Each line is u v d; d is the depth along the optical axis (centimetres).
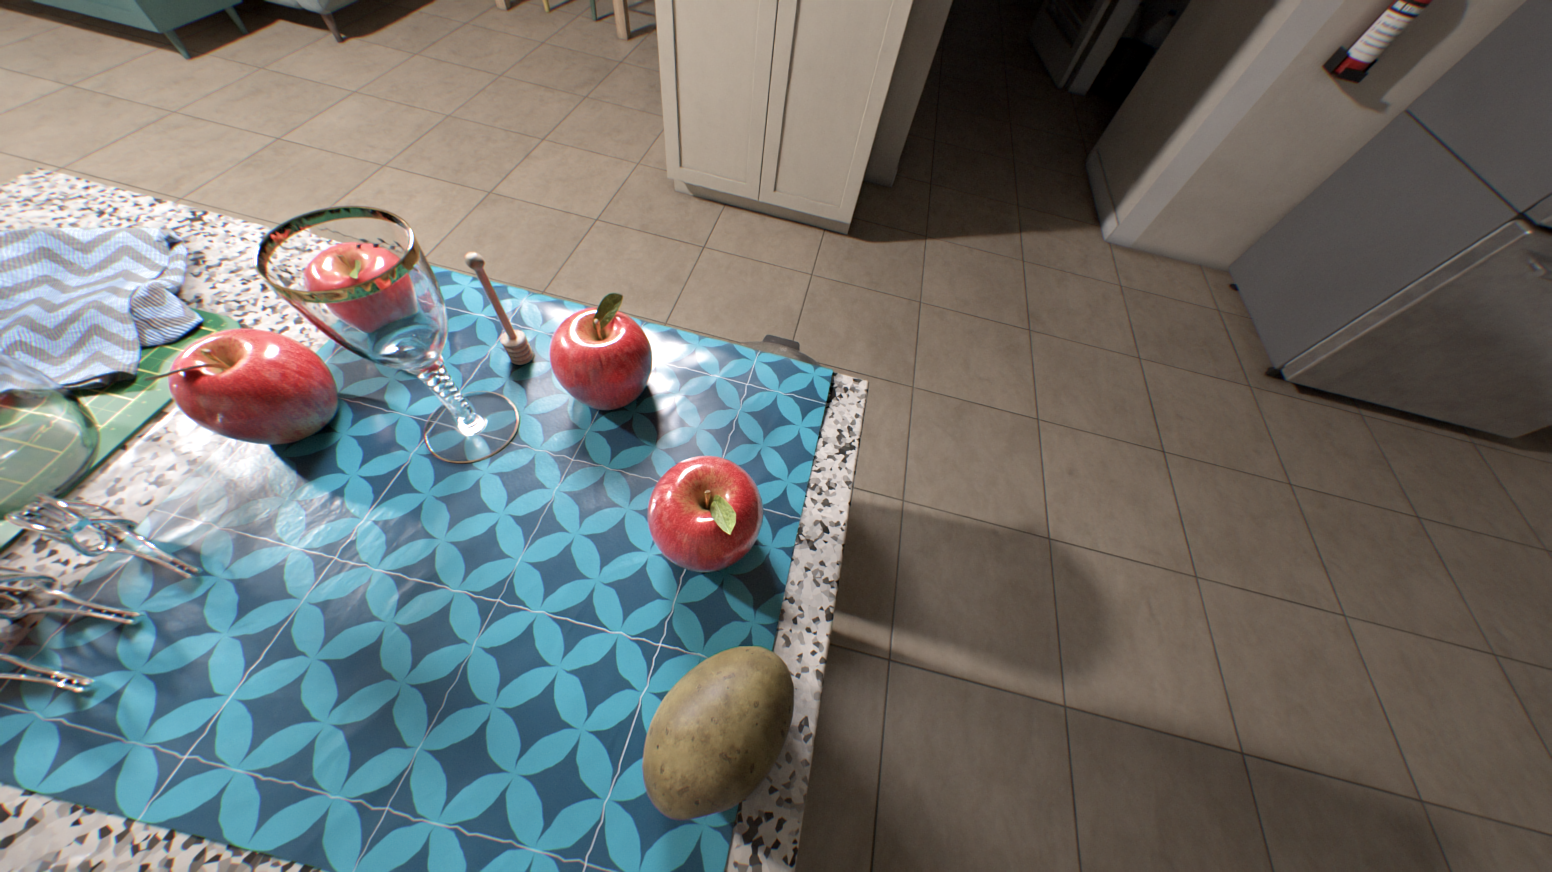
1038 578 137.9
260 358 32.2
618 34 283.9
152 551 31.8
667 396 43.5
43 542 31.4
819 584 36.4
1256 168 198.4
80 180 48.6
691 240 197.1
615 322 37.8
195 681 28.6
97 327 38.0
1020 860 103.1
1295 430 182.9
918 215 227.4
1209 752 119.2
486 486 37.0
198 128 195.3
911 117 210.7
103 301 38.6
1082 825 107.8
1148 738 119.1
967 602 131.5
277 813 26.0
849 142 174.3
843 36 149.5
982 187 248.2
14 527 31.3
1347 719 127.7
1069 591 137.0
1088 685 124.0
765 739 25.4
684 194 213.0
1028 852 104.0
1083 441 166.9
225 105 205.3
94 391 36.8
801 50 154.9
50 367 36.7
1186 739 120.1
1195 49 205.9
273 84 217.7
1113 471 161.6
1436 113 160.3
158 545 32.0
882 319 186.6
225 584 31.4
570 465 38.8
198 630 29.9
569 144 222.1
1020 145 278.3
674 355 45.7
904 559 135.8
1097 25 309.5
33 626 29.0
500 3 284.2
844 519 39.5
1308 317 184.7
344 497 35.3
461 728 29.0
